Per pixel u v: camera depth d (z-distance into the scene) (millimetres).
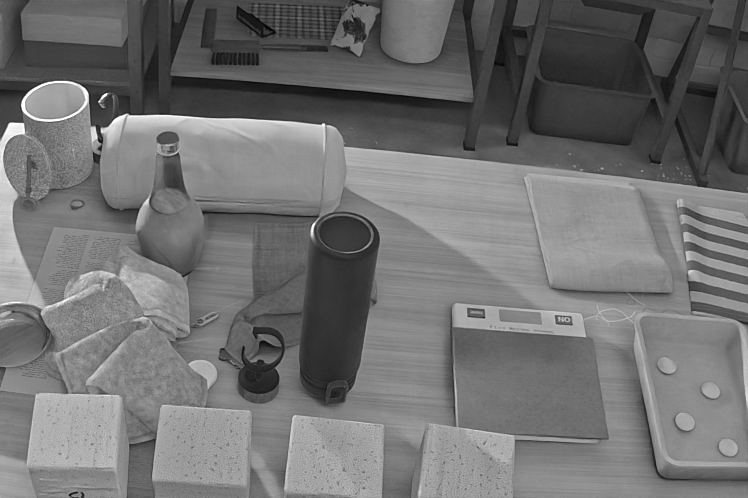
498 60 3392
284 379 1199
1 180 1387
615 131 3116
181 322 1187
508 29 3292
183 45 2947
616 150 3141
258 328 1109
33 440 966
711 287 1410
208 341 1225
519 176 1541
